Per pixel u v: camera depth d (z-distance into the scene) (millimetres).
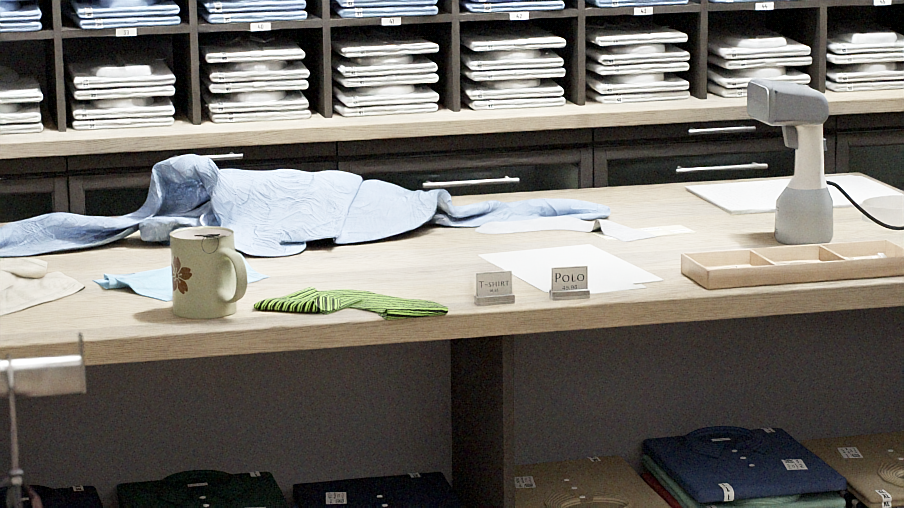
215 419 3821
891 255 3773
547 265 3777
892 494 3782
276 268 3787
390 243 3966
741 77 5677
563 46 5529
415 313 3447
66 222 3960
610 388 3976
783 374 4048
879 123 5662
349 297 3571
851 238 3957
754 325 4015
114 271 3781
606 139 5504
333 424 3871
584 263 3788
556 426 3967
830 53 5746
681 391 4008
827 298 3612
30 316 3488
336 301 3530
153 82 5321
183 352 3386
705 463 3843
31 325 3433
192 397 3803
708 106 5534
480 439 3722
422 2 5424
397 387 3884
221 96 5451
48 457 3767
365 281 3687
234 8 5330
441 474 3886
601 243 3943
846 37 5753
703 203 4273
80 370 1782
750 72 5671
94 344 3352
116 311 3512
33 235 3965
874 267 3659
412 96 5473
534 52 5536
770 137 5614
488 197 4356
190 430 3814
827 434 4092
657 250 3883
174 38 5621
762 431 4014
